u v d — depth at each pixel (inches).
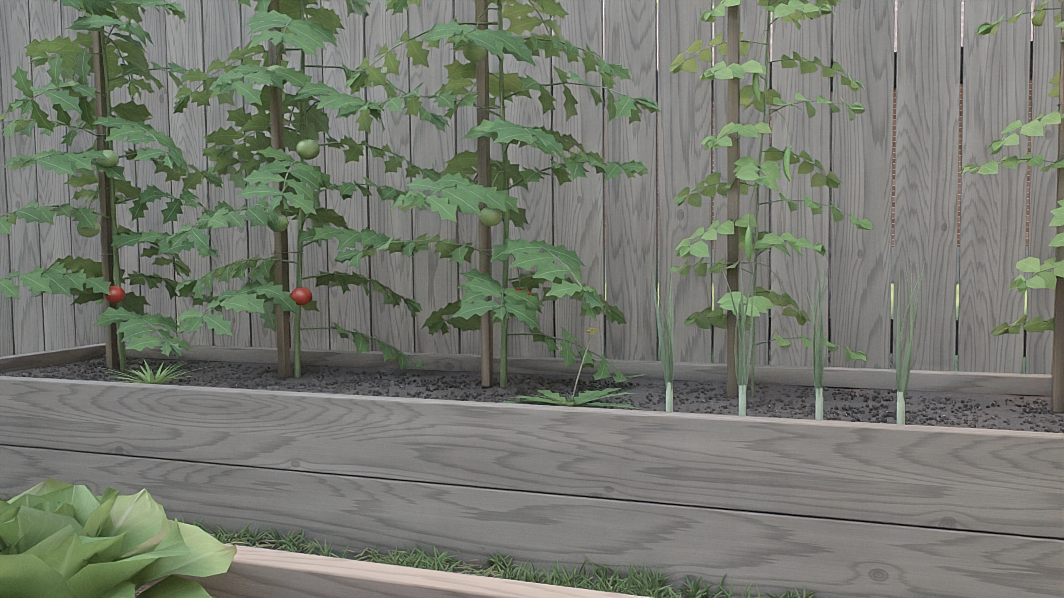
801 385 85.16
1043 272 67.68
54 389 82.37
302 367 100.85
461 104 81.01
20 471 84.48
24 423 83.91
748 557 61.66
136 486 79.78
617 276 103.30
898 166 92.37
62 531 27.68
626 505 64.40
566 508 65.99
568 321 105.59
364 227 114.09
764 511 61.10
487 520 68.24
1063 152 69.21
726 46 80.90
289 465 74.08
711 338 100.18
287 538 73.11
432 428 69.34
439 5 108.60
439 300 111.11
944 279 91.57
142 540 31.25
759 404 74.88
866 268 94.03
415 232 111.65
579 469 65.45
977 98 89.54
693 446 62.47
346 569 34.09
